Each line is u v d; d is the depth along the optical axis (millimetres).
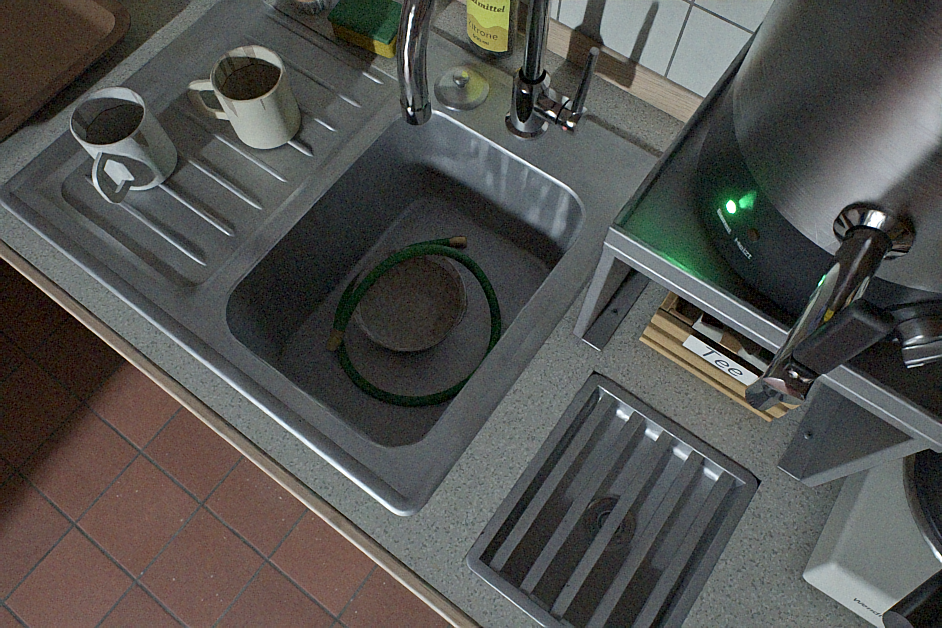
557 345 702
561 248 861
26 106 794
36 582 1456
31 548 1484
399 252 842
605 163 788
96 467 1552
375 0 842
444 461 652
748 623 598
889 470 590
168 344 707
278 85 735
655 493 670
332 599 1437
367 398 857
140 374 1639
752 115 408
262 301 790
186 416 1597
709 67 735
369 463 654
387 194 900
